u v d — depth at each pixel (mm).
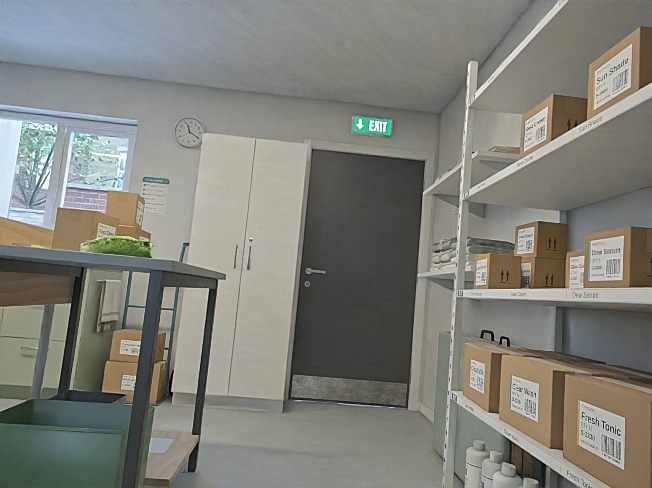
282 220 3377
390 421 3343
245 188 3380
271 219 3372
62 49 3490
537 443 1204
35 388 2103
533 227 1642
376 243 3868
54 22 3124
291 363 3767
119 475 1314
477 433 2143
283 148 3428
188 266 1469
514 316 2332
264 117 3904
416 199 3928
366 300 3816
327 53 3185
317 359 3743
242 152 3404
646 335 1463
